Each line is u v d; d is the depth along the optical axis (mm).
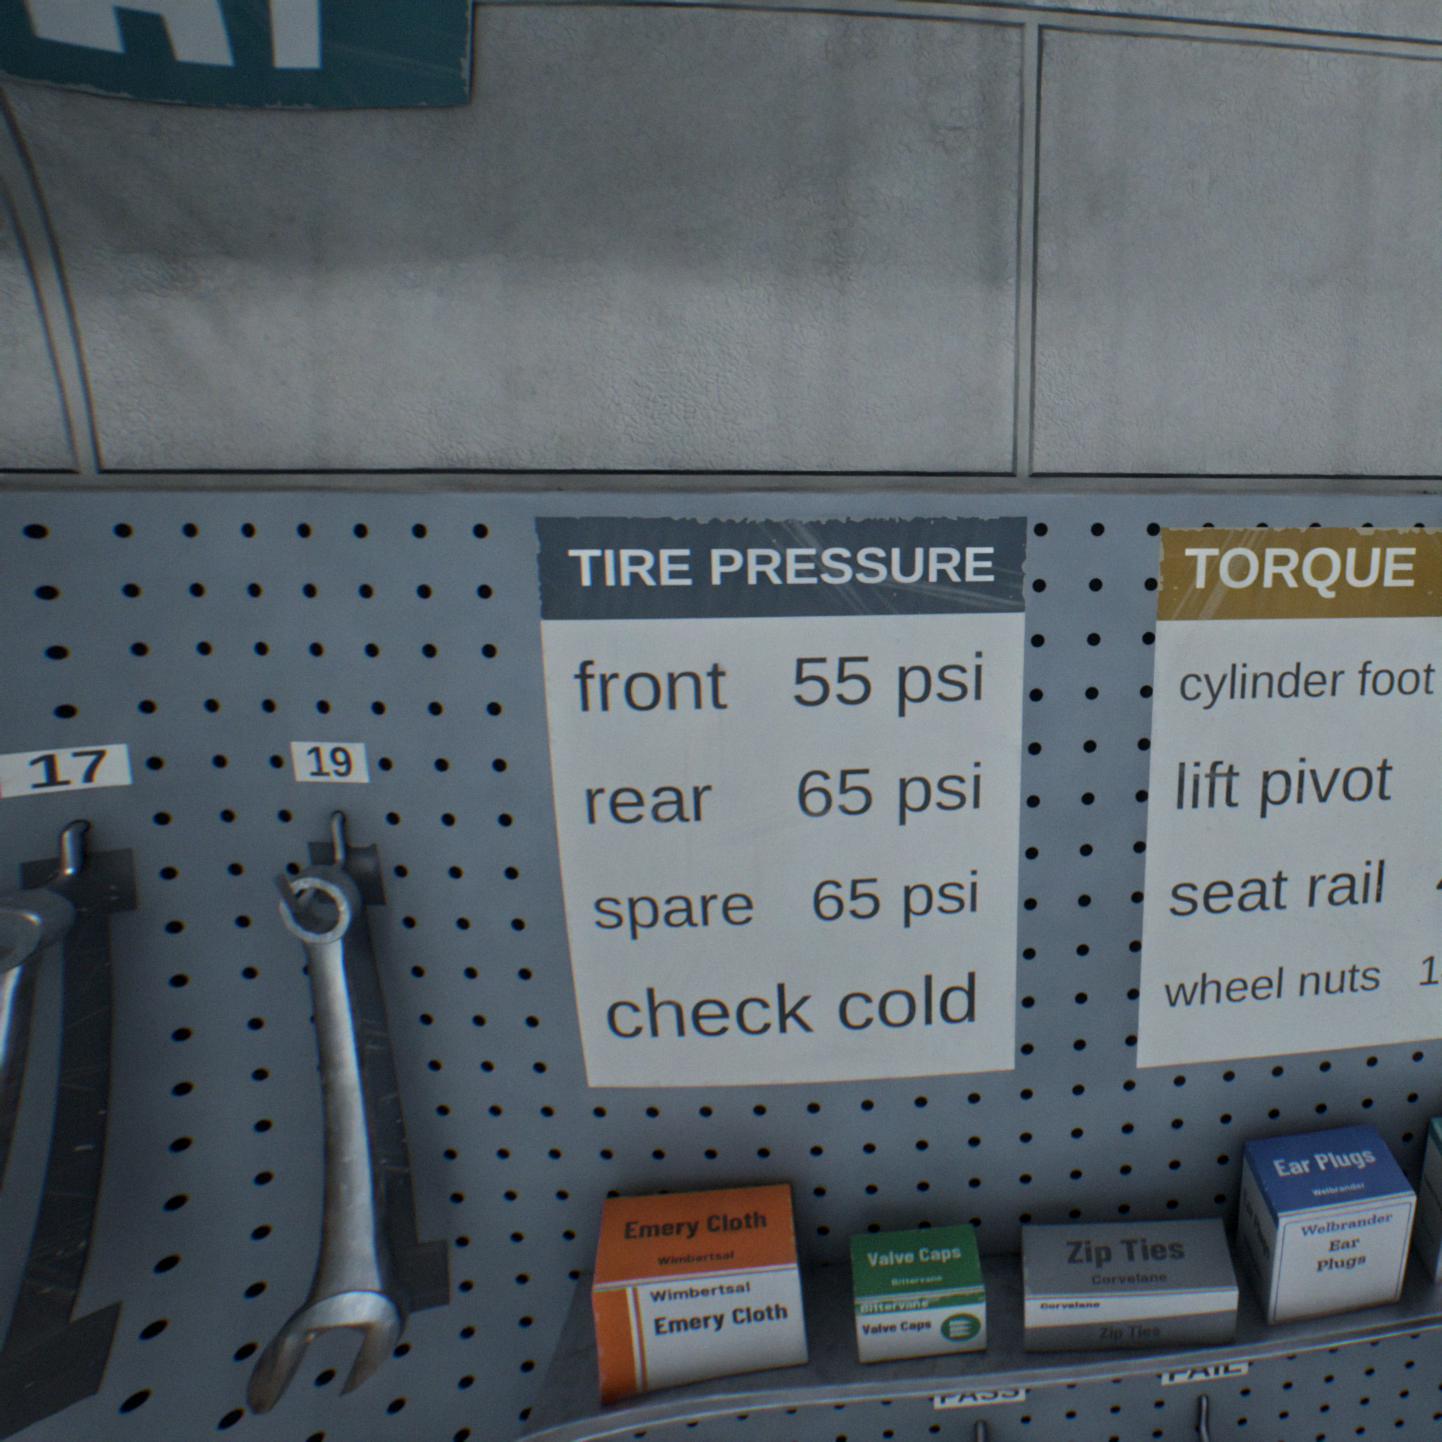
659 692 502
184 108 444
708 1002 534
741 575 500
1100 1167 591
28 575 444
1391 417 571
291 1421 535
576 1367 500
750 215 498
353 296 472
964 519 513
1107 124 518
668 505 489
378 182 465
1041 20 505
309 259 465
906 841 537
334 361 475
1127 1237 566
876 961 545
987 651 527
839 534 504
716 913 526
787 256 504
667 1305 484
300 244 463
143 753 464
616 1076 532
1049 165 517
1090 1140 587
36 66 432
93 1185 497
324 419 478
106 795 465
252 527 456
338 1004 467
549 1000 520
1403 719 573
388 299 475
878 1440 603
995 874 548
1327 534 547
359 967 499
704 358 505
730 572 498
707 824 518
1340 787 574
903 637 518
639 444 507
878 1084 559
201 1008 489
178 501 448
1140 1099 588
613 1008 526
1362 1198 551
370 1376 493
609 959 521
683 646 501
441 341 483
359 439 483
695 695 506
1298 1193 554
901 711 524
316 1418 537
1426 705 574
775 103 491
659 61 479
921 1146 570
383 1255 488
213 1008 490
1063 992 568
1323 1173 568
